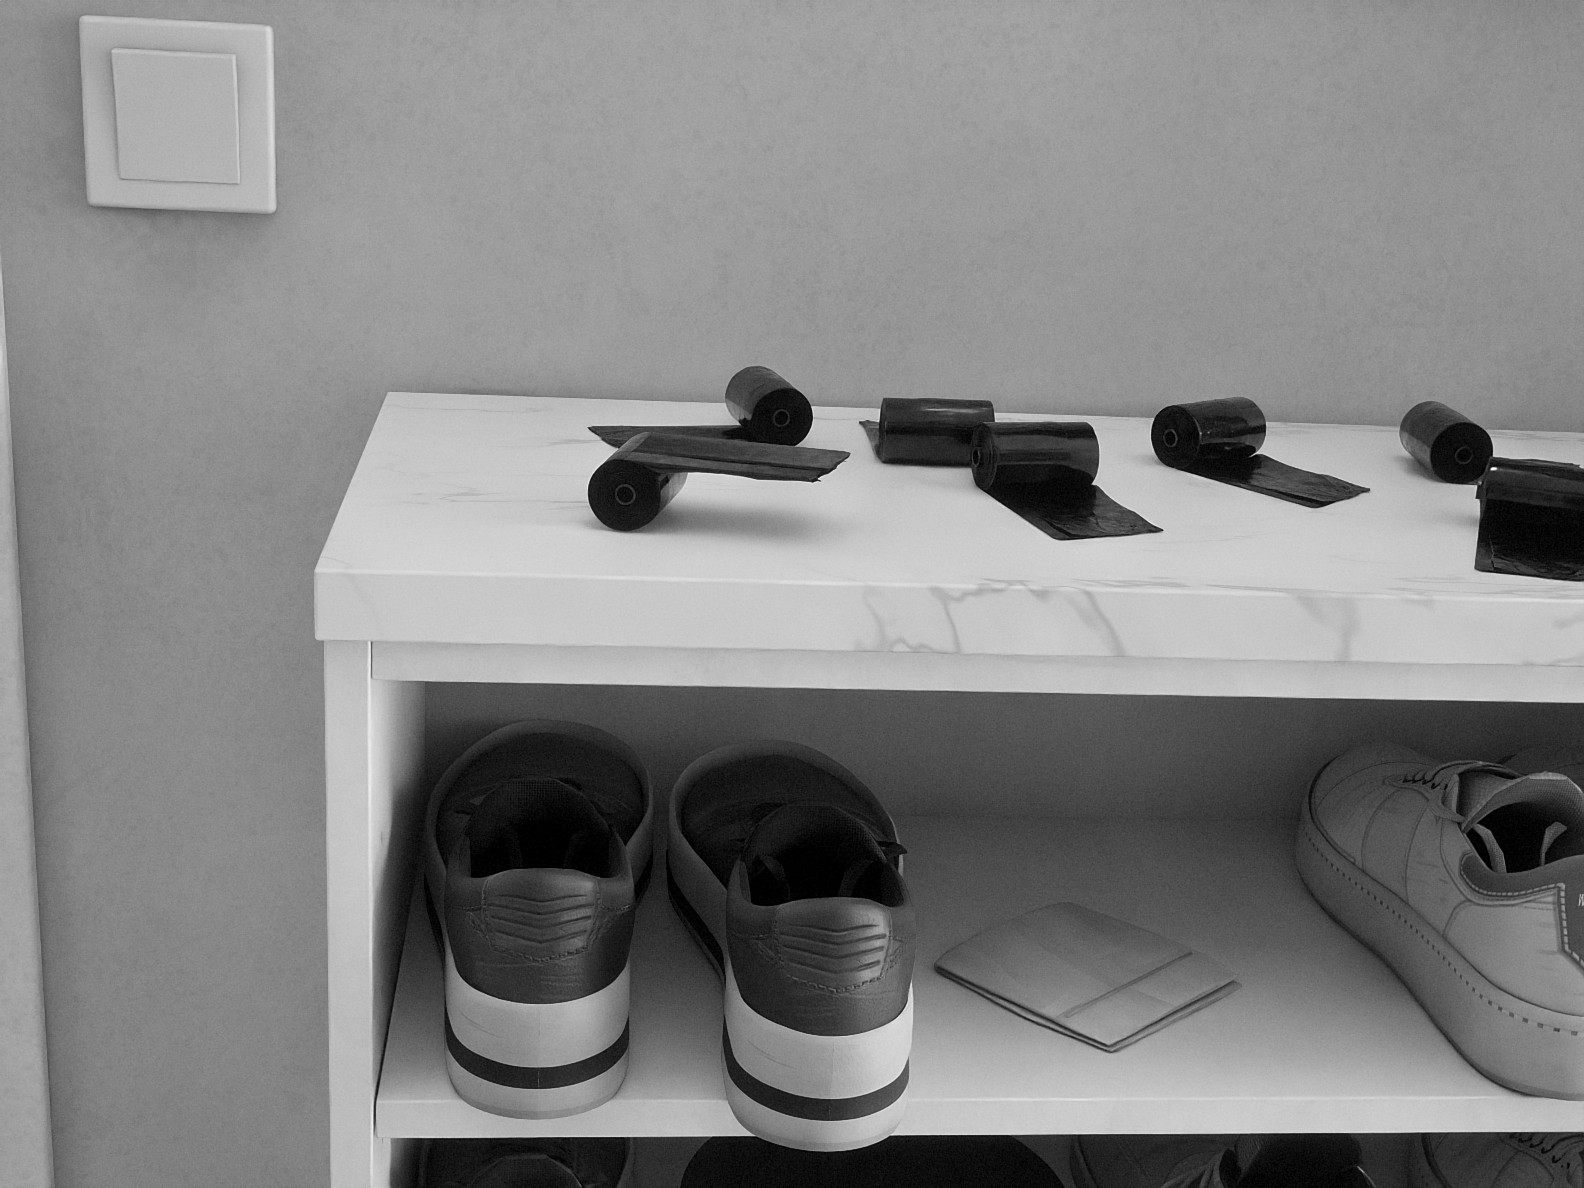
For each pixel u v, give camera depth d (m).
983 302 0.988
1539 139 0.992
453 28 0.927
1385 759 1.007
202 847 1.032
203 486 0.978
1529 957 0.810
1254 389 1.015
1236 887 0.992
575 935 0.749
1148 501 0.850
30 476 0.968
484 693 1.010
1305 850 0.993
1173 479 0.889
